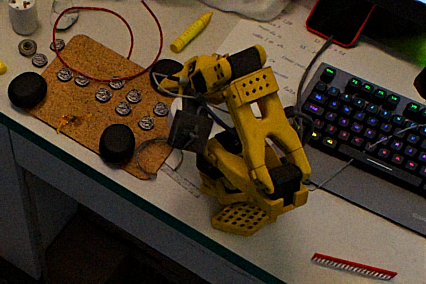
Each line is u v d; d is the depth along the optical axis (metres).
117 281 1.637
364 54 1.070
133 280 1.746
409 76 1.054
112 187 0.999
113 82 1.038
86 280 1.515
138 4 1.109
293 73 1.057
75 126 1.011
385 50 1.073
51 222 1.476
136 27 1.091
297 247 0.943
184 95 0.824
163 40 1.082
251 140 0.759
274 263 0.933
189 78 0.842
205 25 1.082
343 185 0.973
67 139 1.009
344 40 1.066
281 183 0.762
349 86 1.012
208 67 0.775
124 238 1.546
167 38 1.083
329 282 0.923
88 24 1.093
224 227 0.940
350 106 1.004
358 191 0.969
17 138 1.096
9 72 1.055
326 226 0.956
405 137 0.987
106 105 1.028
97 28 1.090
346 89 1.021
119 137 0.972
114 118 1.019
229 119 0.997
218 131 1.016
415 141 0.976
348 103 1.003
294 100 1.038
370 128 0.991
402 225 0.953
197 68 0.827
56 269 1.588
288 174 0.765
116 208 1.082
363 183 0.973
